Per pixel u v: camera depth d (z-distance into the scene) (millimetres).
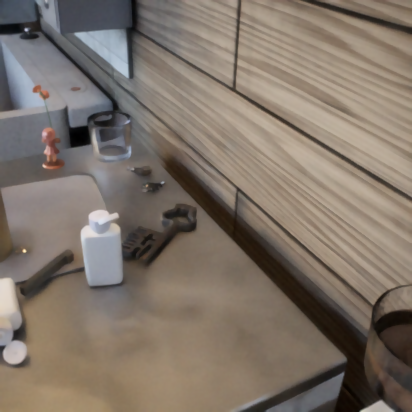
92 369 501
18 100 1504
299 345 536
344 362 522
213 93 744
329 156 548
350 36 483
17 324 523
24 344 506
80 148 912
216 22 691
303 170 594
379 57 457
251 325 558
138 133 1076
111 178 823
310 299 644
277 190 653
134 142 939
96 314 565
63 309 570
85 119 1128
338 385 541
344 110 513
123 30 985
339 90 512
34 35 1565
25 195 762
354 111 501
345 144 523
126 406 467
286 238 661
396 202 478
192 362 512
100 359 512
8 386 482
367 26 461
